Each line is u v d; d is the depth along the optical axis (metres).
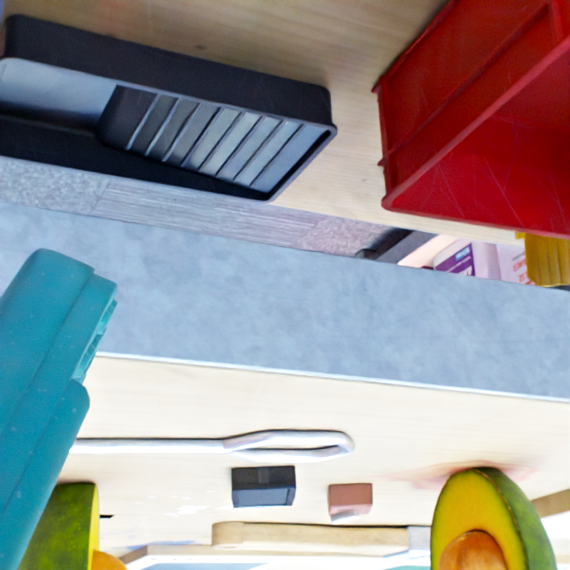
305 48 0.822
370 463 0.468
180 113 0.865
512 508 0.456
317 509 0.586
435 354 0.356
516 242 1.213
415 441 0.427
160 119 0.876
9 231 0.301
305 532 0.628
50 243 0.305
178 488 0.504
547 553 0.453
